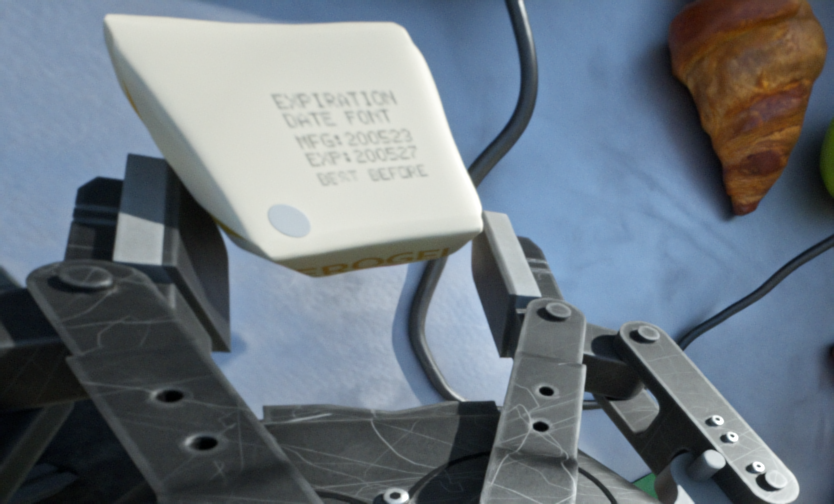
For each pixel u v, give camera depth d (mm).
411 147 80
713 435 91
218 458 53
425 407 73
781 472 90
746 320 304
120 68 62
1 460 64
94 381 52
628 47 218
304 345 193
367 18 171
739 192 256
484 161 189
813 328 337
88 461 699
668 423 97
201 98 66
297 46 68
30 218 148
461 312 218
